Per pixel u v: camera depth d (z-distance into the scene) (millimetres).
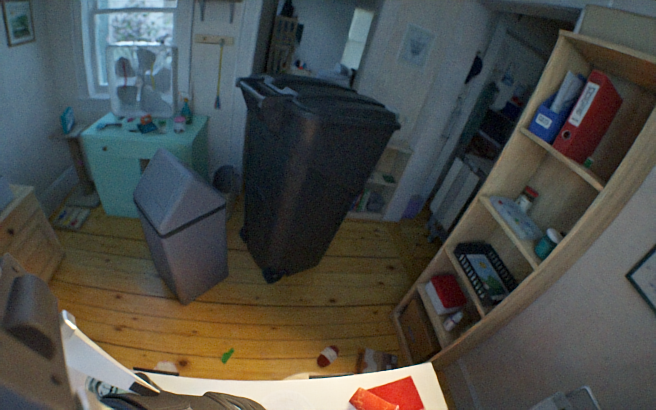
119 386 146
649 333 442
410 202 2485
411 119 2077
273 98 923
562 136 656
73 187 1725
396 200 2368
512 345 1001
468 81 1873
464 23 1430
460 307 1265
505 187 1014
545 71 681
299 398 542
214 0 1275
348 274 1883
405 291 1877
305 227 1418
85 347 126
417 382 636
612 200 533
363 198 2286
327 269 1873
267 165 1255
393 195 2291
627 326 522
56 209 1491
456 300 1227
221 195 1182
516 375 931
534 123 771
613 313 585
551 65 657
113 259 1398
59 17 993
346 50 5276
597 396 545
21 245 837
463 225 1131
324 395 565
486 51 1708
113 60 1266
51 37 1052
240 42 1482
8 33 701
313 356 1338
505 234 1131
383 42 1619
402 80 1844
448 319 1178
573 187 792
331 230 1618
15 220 793
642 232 526
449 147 2295
